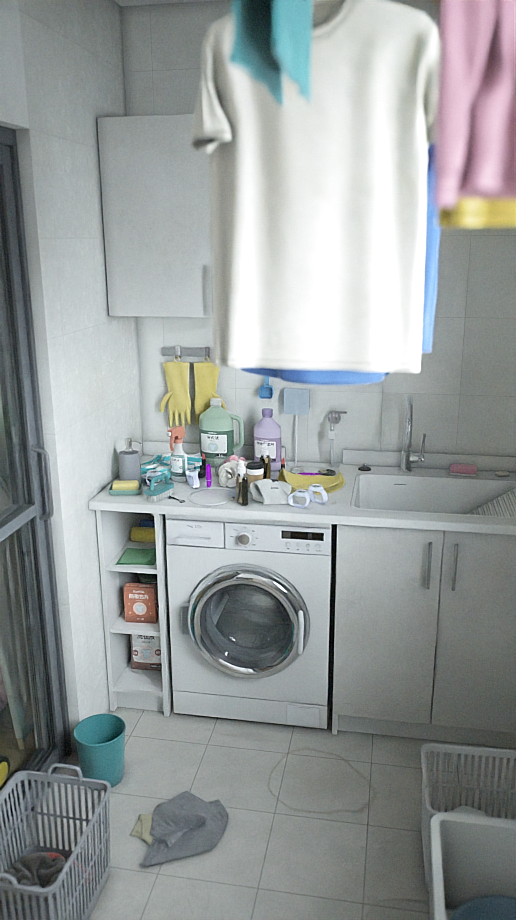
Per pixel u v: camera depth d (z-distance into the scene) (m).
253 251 1.455
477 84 0.778
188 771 2.653
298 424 3.114
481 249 2.802
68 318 2.464
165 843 2.326
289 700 2.843
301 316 1.464
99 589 2.836
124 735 2.579
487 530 2.457
